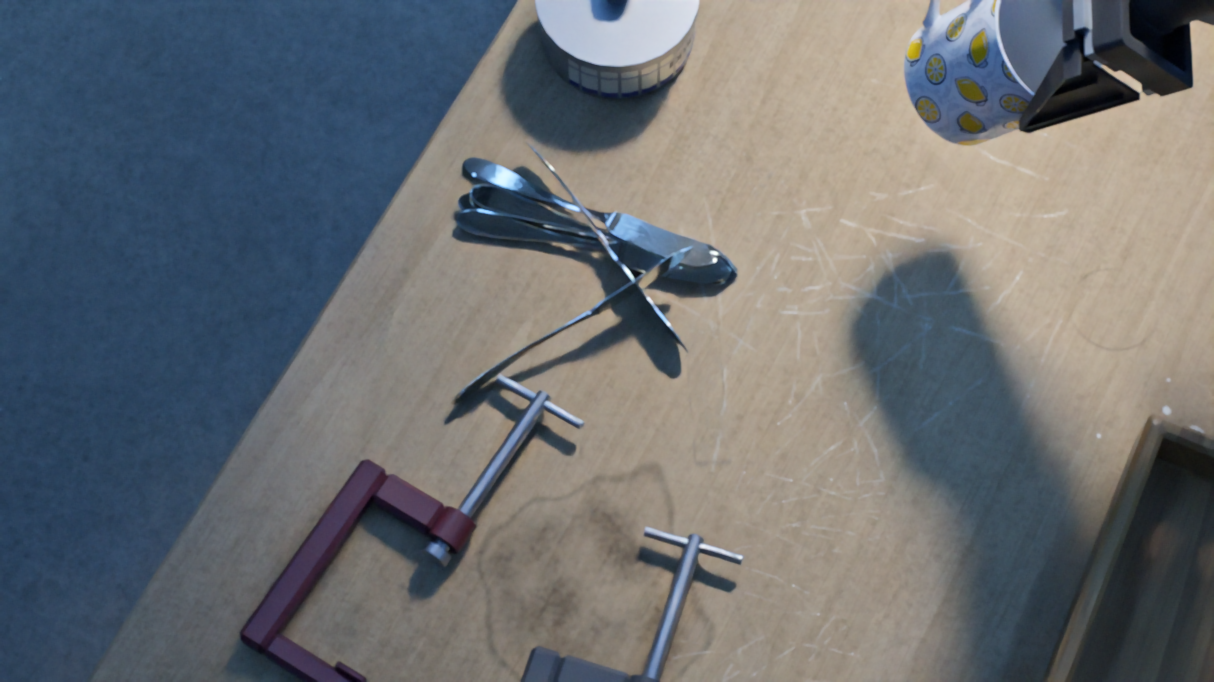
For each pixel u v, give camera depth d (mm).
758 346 1395
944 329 1398
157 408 2090
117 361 2108
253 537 1351
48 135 2200
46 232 2160
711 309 1405
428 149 1450
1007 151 1445
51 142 2197
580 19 1430
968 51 1278
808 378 1386
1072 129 1450
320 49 2234
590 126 1455
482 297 1410
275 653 1308
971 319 1400
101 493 2059
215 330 2119
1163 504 1345
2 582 2028
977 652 1320
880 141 1448
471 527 1336
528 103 1462
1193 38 1475
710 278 1404
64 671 1996
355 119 2203
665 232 1413
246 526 1354
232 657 1323
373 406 1382
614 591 1336
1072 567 1339
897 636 1324
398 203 1435
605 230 1416
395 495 1344
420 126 2200
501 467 1352
